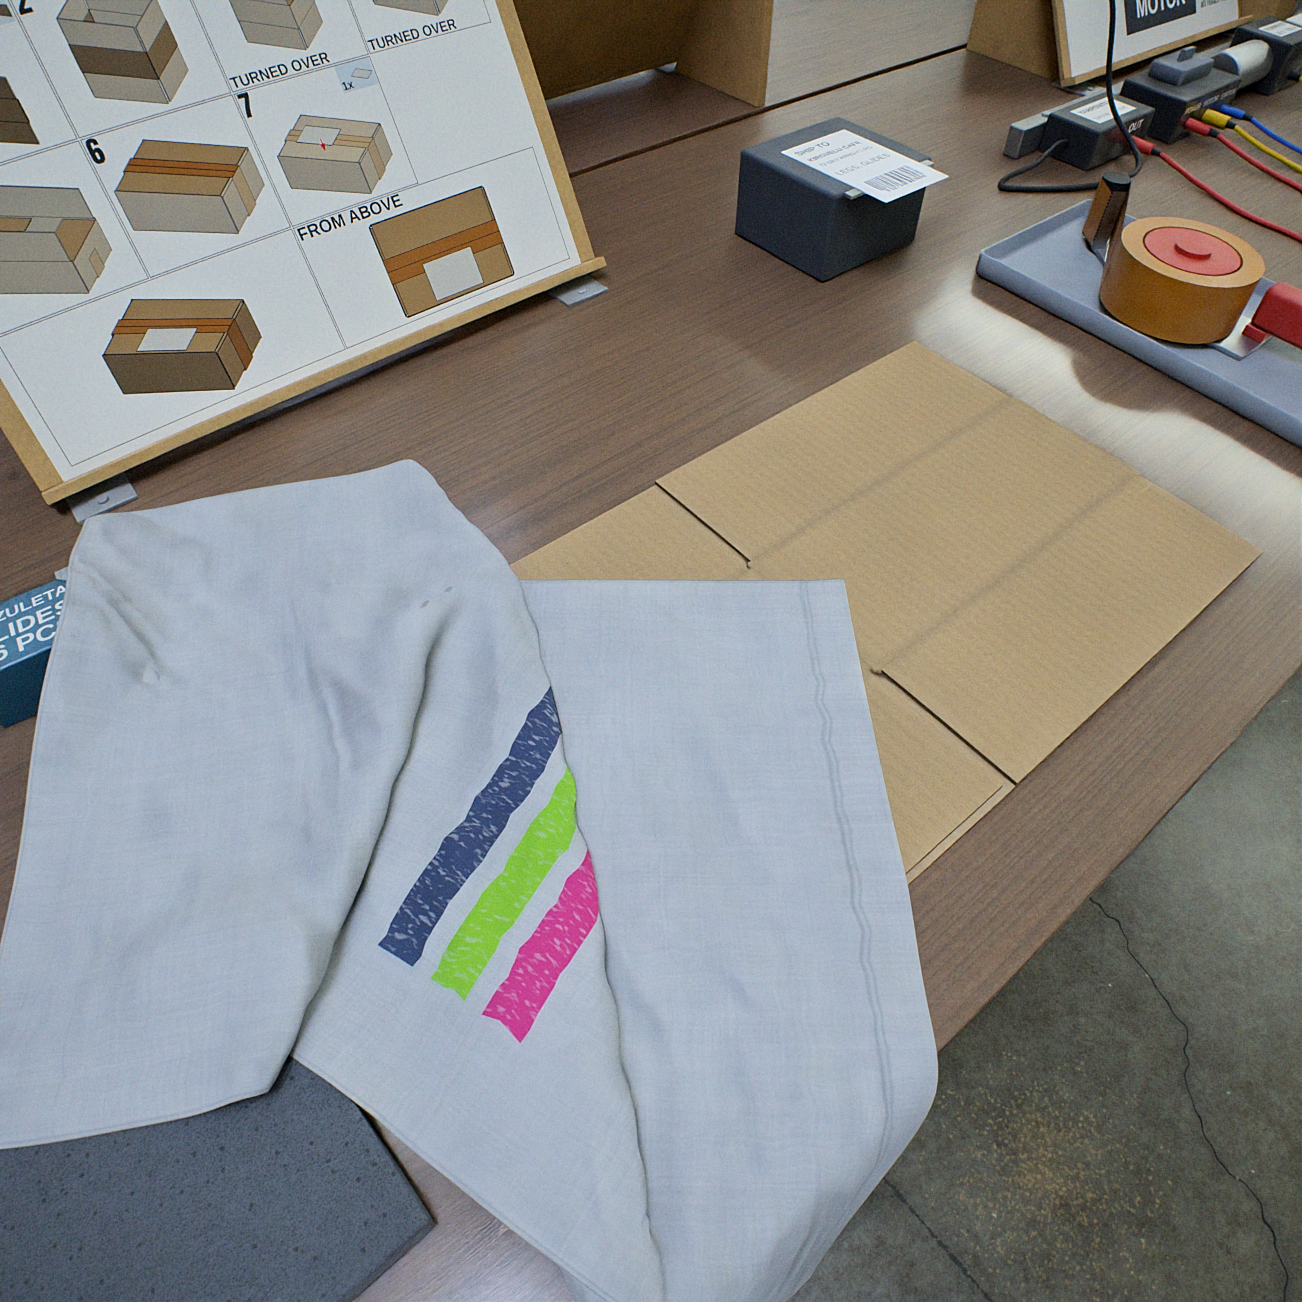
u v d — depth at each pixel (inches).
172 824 16.79
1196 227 26.92
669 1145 13.42
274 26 22.17
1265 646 19.48
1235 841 52.90
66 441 22.03
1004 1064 45.28
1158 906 50.45
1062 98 39.12
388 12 23.56
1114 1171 42.04
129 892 15.92
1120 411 24.71
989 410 24.25
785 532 21.31
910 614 19.71
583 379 25.60
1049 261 29.63
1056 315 27.64
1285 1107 43.58
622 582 20.25
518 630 18.54
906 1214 41.13
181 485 22.92
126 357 22.31
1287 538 21.60
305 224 23.84
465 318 26.45
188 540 21.53
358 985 14.73
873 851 16.12
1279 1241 39.89
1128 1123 43.38
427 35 24.26
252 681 18.89
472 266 26.68
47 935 15.41
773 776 17.10
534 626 18.93
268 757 17.72
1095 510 21.79
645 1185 12.62
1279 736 57.54
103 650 18.00
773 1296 13.51
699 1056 14.18
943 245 30.47
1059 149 34.62
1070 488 22.27
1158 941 49.17
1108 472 22.66
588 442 23.85
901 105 38.28
